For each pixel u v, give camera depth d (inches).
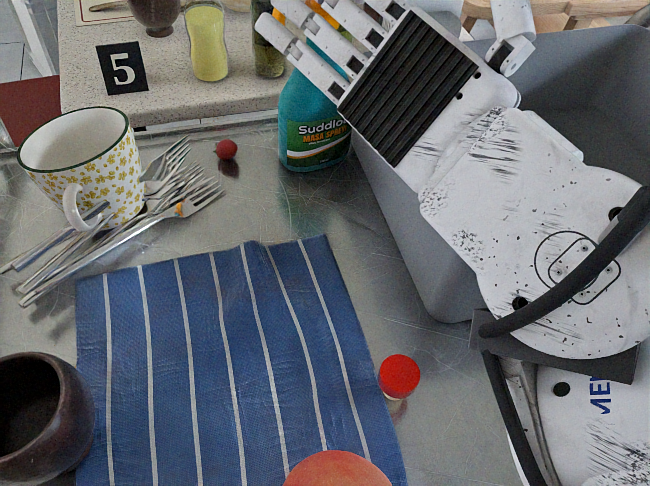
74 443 14.22
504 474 16.76
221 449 16.70
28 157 20.00
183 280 20.41
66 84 33.20
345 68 14.00
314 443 16.91
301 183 23.93
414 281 20.72
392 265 21.45
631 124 26.87
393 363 17.27
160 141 25.02
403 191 19.80
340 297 20.32
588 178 8.98
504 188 9.75
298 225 22.44
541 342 9.36
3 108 48.39
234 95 33.47
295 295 20.25
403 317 20.01
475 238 10.04
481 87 11.75
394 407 17.87
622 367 9.21
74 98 32.43
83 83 33.35
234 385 17.99
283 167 24.49
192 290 20.17
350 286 20.72
